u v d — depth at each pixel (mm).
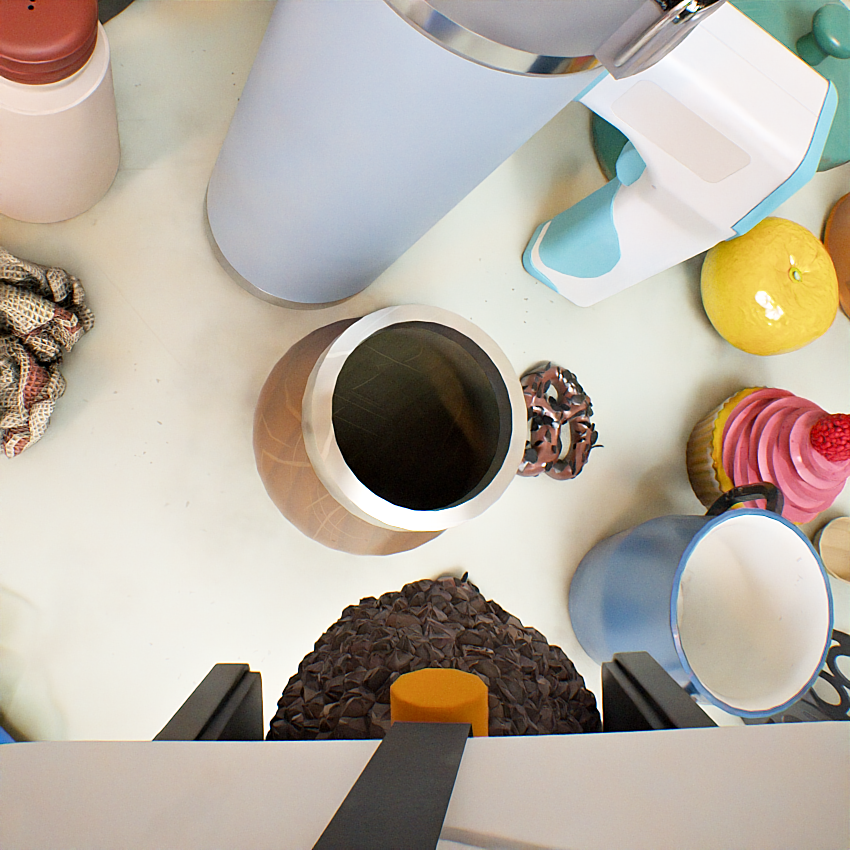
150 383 344
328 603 342
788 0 364
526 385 383
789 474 360
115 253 352
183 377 348
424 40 181
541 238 398
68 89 275
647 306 422
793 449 357
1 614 306
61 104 276
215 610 329
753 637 343
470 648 127
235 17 395
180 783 64
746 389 395
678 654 289
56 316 319
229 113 382
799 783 58
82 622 314
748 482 369
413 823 50
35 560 315
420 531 270
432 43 180
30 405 311
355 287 341
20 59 250
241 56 391
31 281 328
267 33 244
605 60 180
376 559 352
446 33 176
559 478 381
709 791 58
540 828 54
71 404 333
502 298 400
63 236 348
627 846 51
